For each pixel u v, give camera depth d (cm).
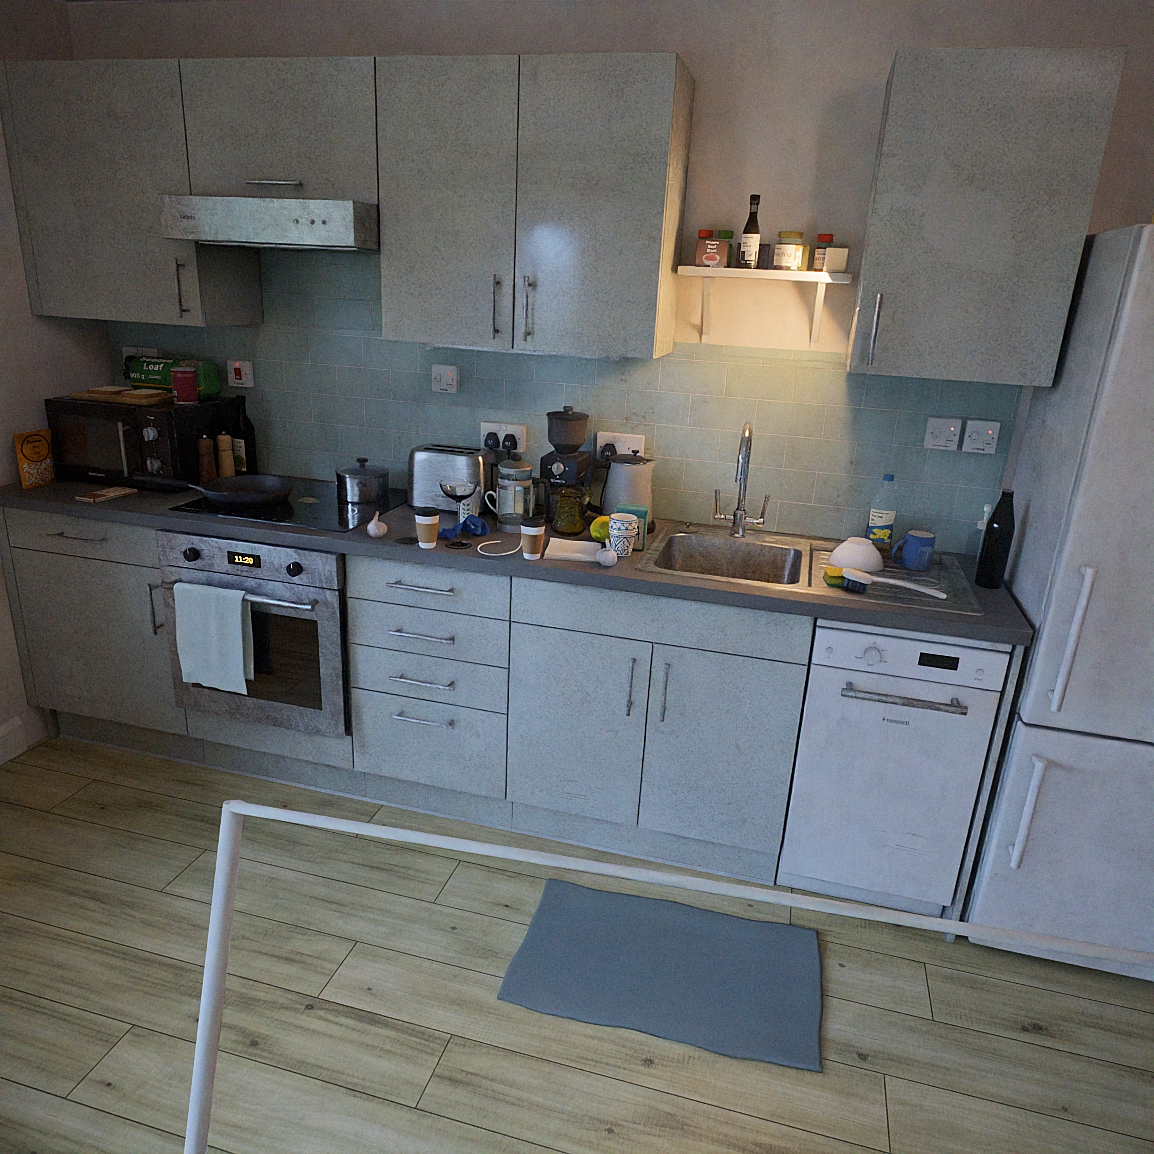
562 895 237.8
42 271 271.1
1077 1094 186.8
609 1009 201.1
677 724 232.4
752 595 211.6
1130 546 184.3
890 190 203.2
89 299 269.7
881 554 249.7
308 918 226.1
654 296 224.7
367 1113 174.6
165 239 256.5
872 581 216.2
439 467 263.6
